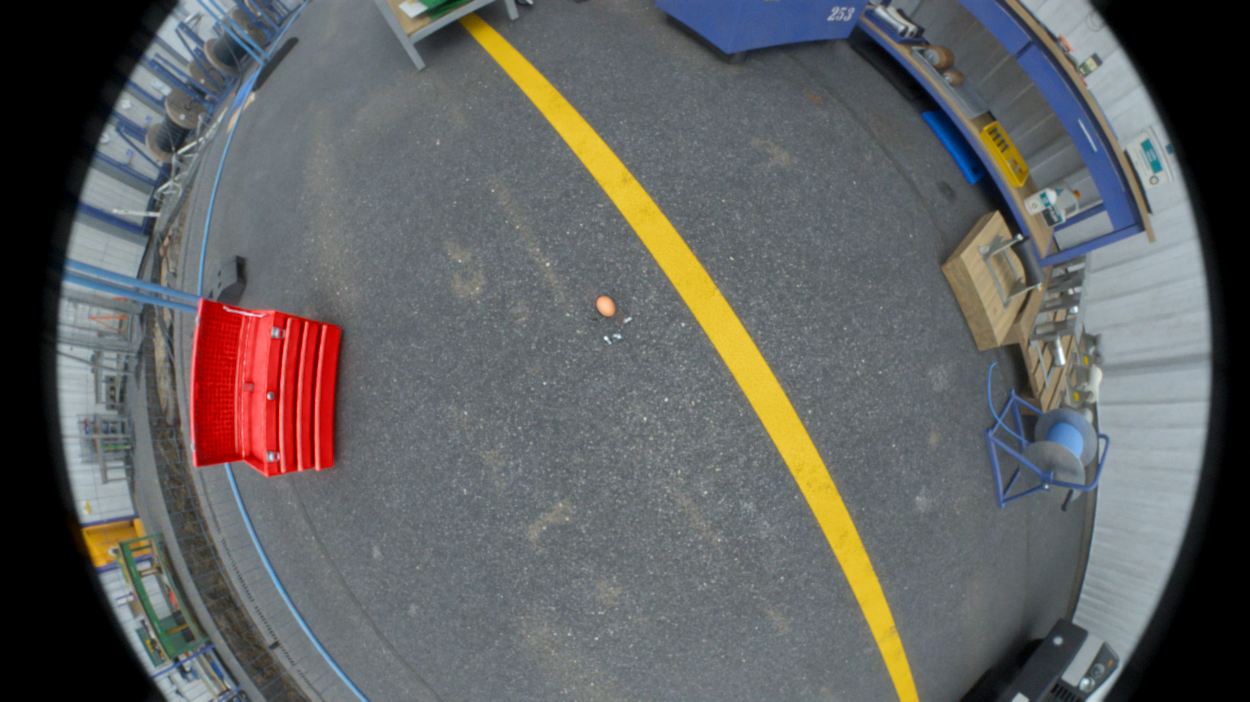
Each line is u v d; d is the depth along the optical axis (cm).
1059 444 48.3
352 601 77.9
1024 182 72.4
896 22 69.4
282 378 62.6
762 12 69.7
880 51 98.2
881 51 98.2
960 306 87.9
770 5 66.6
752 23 74.5
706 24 82.4
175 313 89.4
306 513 80.9
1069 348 73.0
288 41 104.5
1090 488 30.8
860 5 68.6
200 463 37.6
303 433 69.6
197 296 66.4
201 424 40.6
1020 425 81.3
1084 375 64.3
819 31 84.9
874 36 82.6
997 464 80.2
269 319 63.3
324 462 75.9
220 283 76.9
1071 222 58.5
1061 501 46.3
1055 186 54.9
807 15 74.0
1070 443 46.9
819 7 69.7
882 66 96.6
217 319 47.4
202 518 118.6
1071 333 49.9
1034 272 60.8
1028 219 70.2
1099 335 57.8
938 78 72.8
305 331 69.9
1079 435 45.0
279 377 67.8
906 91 95.2
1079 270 55.4
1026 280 66.0
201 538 105.8
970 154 92.8
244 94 109.9
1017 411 81.9
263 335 62.9
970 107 74.9
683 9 83.3
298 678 68.3
